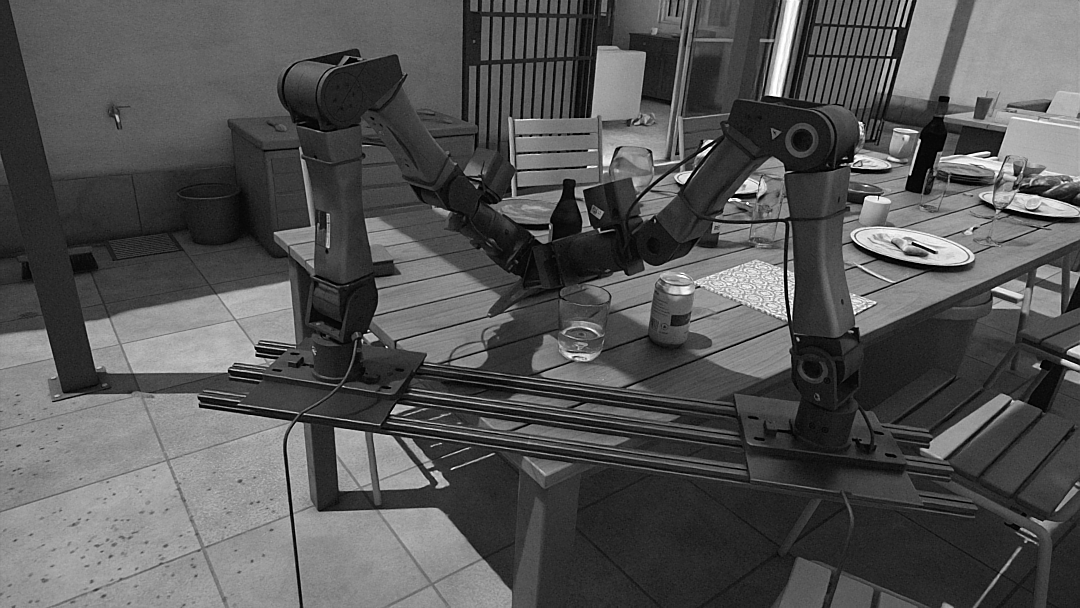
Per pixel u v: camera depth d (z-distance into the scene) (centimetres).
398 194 208.8
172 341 255.8
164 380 231.6
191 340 257.4
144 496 180.8
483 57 435.0
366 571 162.2
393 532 174.1
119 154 334.4
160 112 338.4
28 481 183.5
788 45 619.5
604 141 649.8
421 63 411.3
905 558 176.6
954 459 140.8
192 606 150.7
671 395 96.2
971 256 161.0
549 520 88.6
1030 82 747.9
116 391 224.0
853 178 235.4
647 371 106.1
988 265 160.9
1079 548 184.0
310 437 170.3
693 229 89.5
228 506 179.1
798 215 78.4
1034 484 134.9
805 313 80.7
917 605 108.3
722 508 189.6
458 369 99.5
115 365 238.4
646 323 121.6
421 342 110.3
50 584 153.9
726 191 85.4
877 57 650.9
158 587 154.7
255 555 164.7
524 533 92.7
